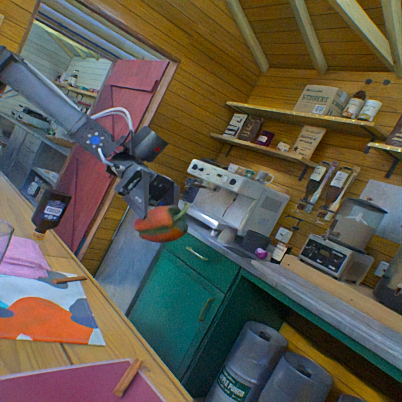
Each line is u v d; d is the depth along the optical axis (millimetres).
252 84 3183
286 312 2359
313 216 2449
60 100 755
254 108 2839
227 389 1949
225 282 2022
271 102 3009
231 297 2006
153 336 2289
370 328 1499
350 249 1922
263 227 2513
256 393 1936
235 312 2072
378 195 2199
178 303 2222
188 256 2281
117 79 3303
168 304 2278
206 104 3003
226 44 2907
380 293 1726
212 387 2044
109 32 3587
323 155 2533
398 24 2094
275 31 2781
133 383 537
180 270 2291
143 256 2616
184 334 2119
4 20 2108
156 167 2960
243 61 3049
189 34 2712
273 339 2097
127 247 2784
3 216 1033
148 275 2565
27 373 480
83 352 569
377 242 2131
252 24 2882
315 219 2433
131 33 2486
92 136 757
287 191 2547
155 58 3922
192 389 2104
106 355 583
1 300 619
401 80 2321
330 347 2148
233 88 3091
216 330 2036
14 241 845
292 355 1896
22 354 516
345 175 2242
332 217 2346
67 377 498
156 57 3929
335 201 2358
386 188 2180
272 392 1760
